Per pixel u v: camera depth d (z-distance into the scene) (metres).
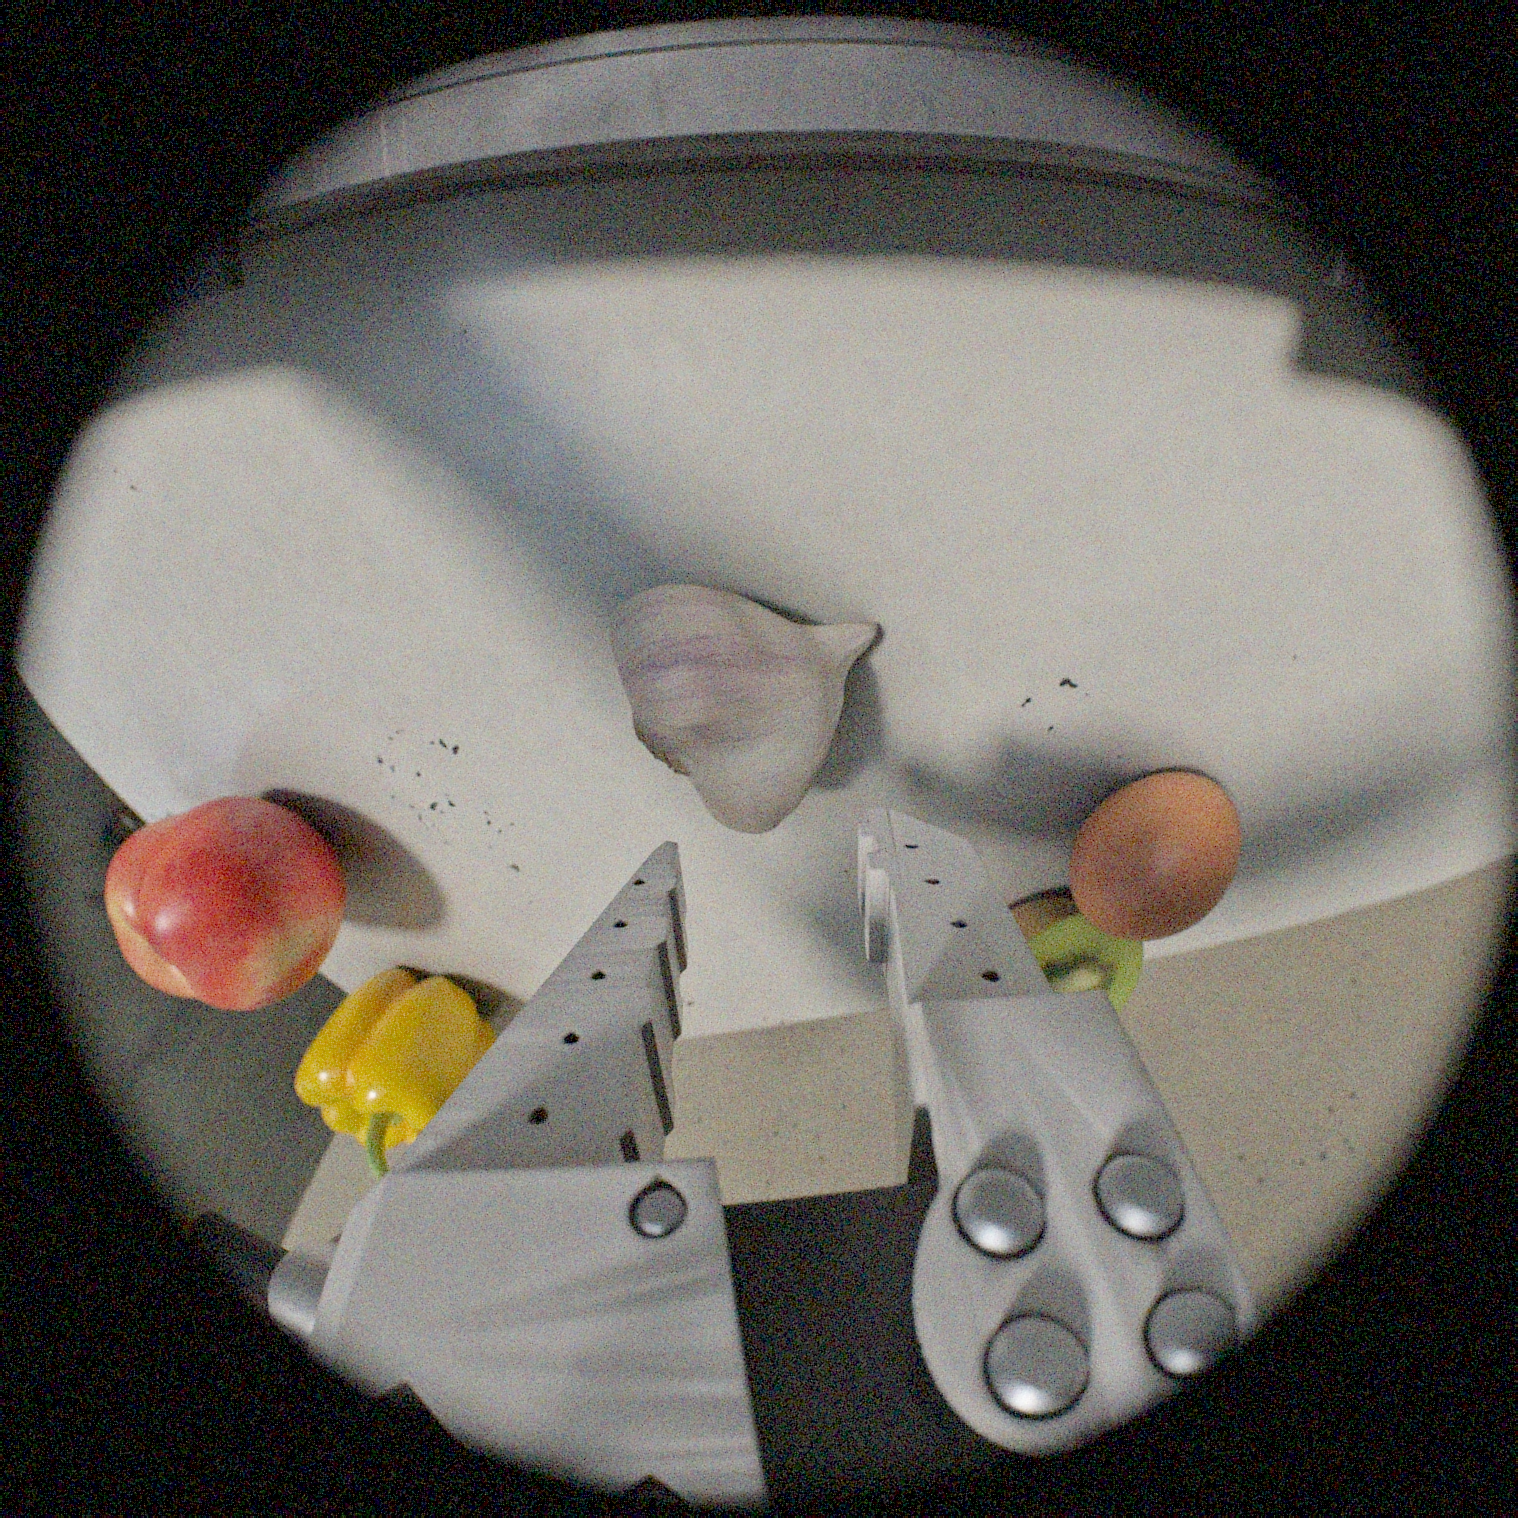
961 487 0.159
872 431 0.153
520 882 0.274
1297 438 0.140
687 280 0.138
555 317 0.145
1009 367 0.141
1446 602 0.155
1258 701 0.183
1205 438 0.143
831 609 0.183
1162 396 0.140
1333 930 0.298
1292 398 0.135
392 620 0.202
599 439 0.162
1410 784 0.192
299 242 0.136
